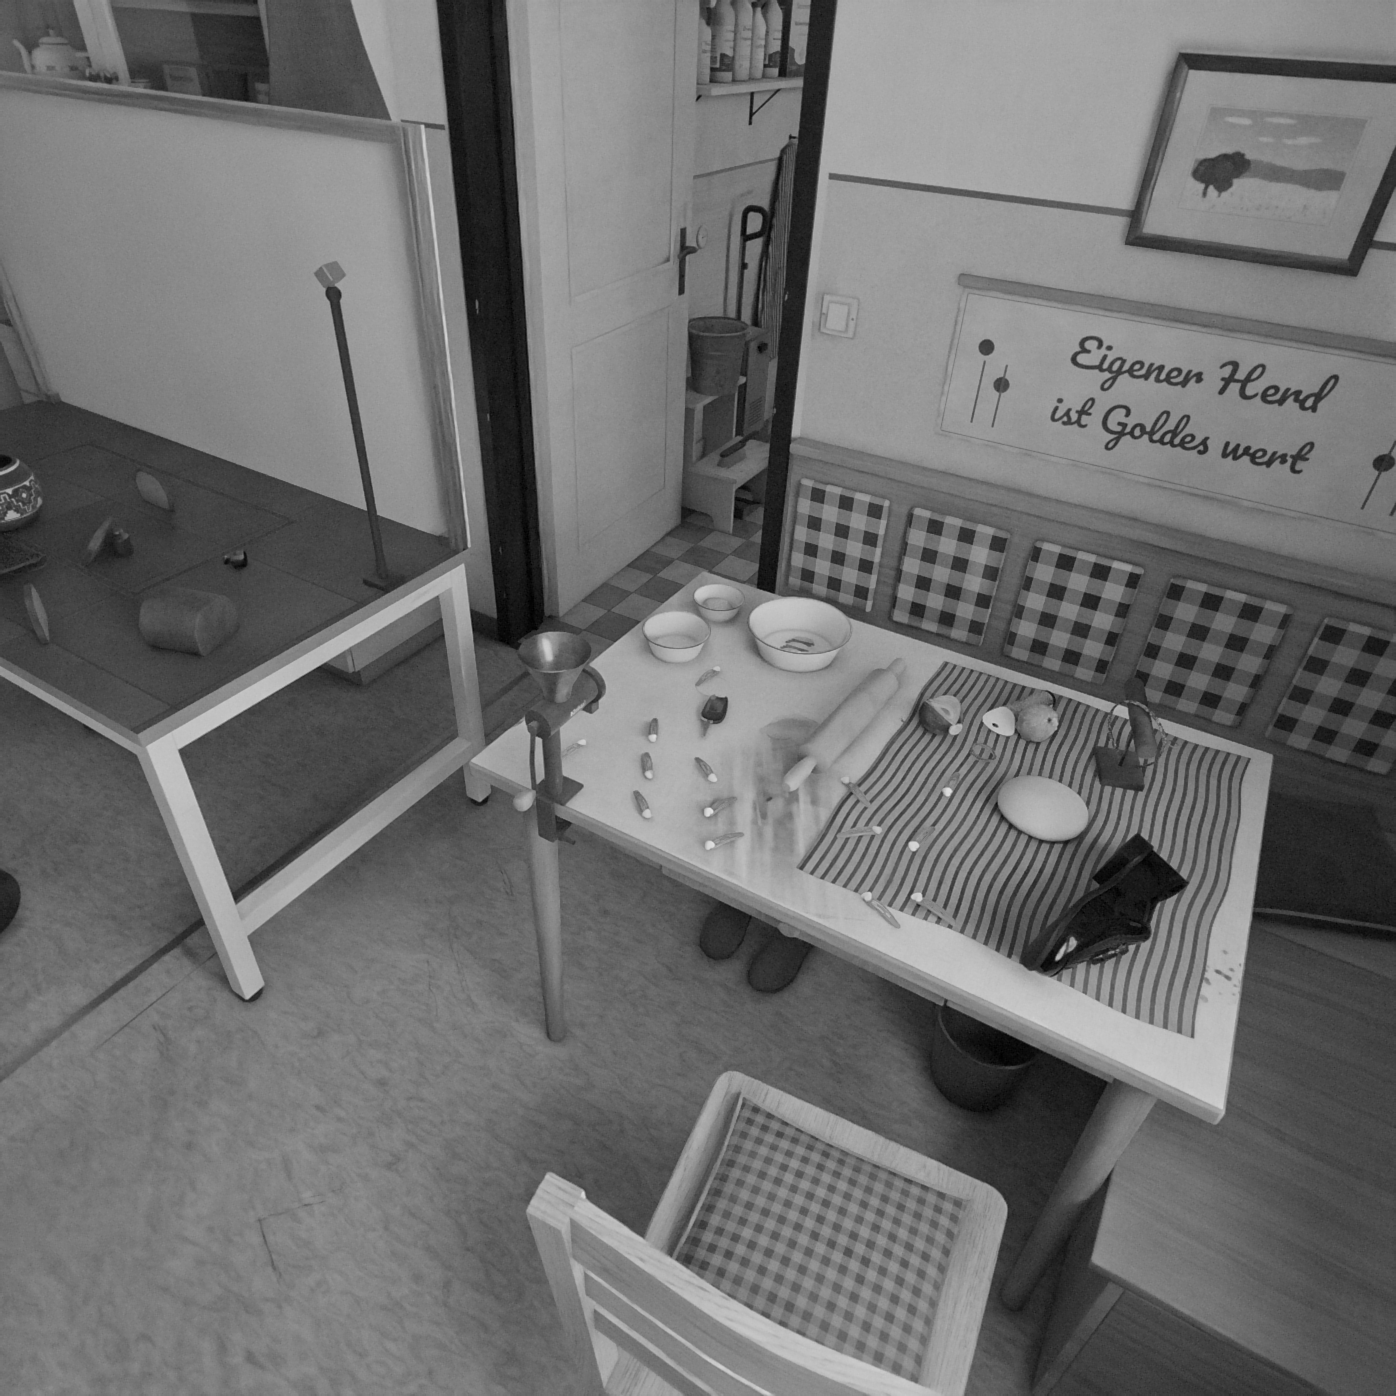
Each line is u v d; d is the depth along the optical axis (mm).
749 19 3113
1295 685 1843
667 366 3335
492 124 2295
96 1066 1862
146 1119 1780
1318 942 1675
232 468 2359
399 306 1830
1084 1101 1880
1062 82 1606
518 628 3101
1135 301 1706
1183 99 1522
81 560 1968
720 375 3572
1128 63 1548
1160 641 1934
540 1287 1575
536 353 2716
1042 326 1807
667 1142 1782
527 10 2228
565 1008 2007
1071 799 1398
